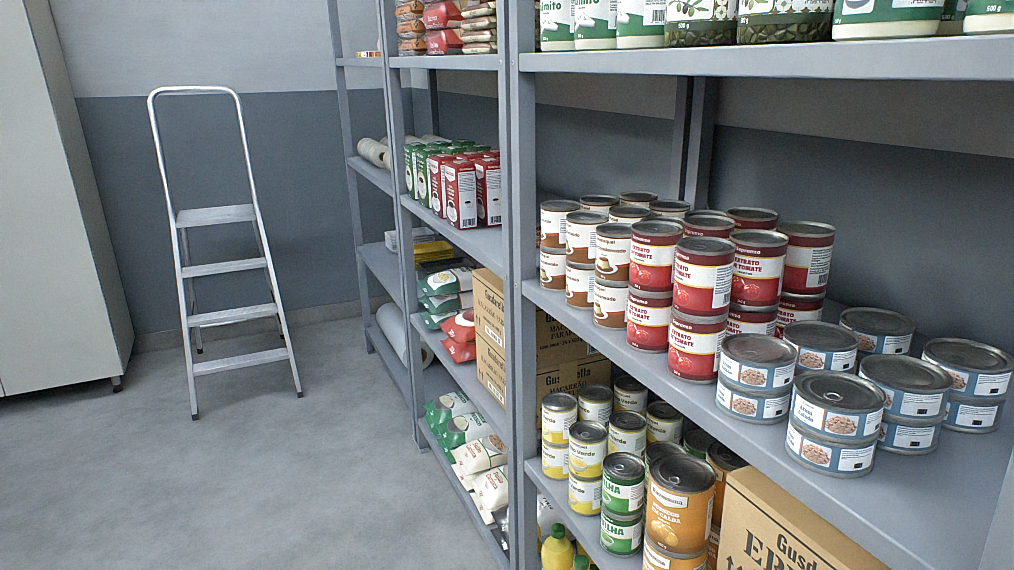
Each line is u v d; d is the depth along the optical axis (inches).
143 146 117.48
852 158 41.98
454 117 111.85
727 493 32.80
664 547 38.13
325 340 132.15
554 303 44.54
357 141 132.48
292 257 134.47
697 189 53.35
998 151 34.23
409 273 84.88
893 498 24.63
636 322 36.55
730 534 33.13
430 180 69.43
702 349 32.55
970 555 21.89
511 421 55.95
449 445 81.63
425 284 81.86
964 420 28.59
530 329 50.90
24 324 102.68
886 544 22.81
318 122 128.26
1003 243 34.67
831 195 43.86
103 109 113.37
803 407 26.08
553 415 50.21
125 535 79.17
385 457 92.93
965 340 30.44
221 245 128.08
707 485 36.98
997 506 19.01
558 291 46.54
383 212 139.39
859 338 32.23
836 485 25.38
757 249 32.09
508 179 48.40
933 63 18.76
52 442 98.98
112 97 113.35
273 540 77.54
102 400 110.78
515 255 49.22
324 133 129.37
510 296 51.71
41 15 98.95
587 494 47.36
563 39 40.45
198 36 115.67
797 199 46.51
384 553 75.02
